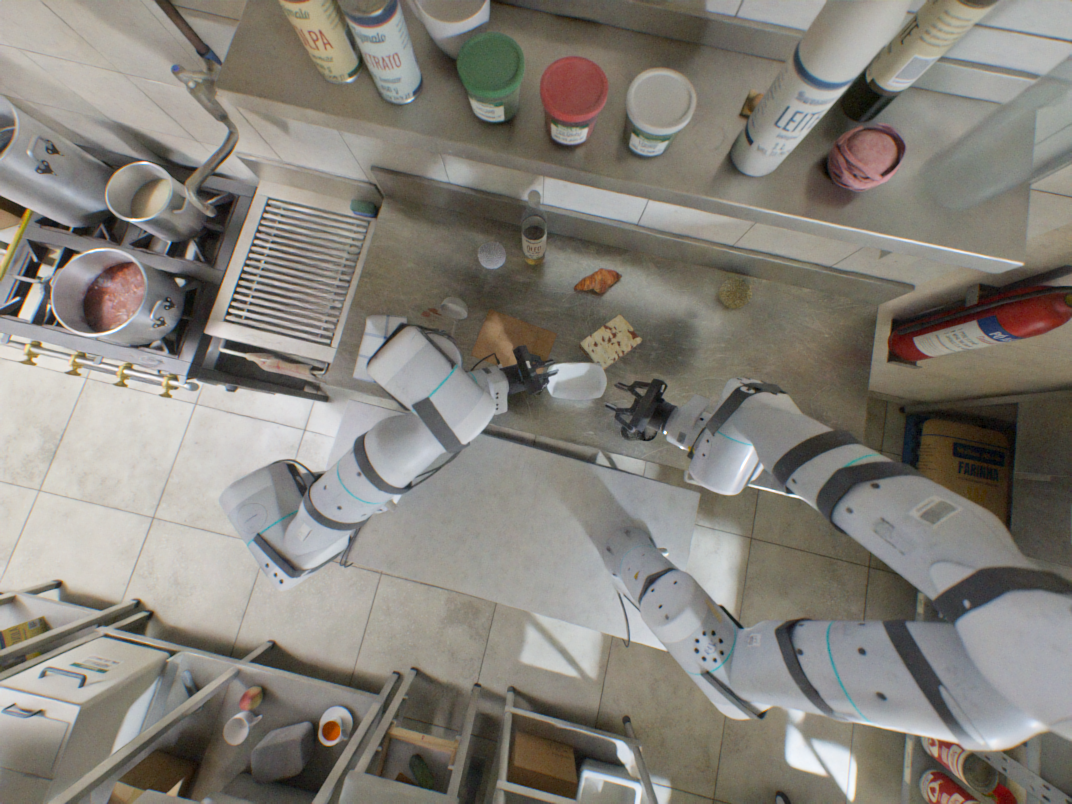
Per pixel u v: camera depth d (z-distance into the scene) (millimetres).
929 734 348
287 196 1196
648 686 1741
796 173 523
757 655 477
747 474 599
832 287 1044
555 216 1018
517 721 1564
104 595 1780
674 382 1042
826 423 1029
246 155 1105
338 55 502
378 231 1097
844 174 493
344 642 1758
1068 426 1297
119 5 732
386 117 531
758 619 1784
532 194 829
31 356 1203
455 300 986
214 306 1145
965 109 538
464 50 480
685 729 1718
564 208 1006
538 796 1226
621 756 1550
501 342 1049
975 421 1921
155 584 1788
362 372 1012
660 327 1063
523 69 477
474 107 513
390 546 939
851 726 1726
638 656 1758
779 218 524
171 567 1799
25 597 1628
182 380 1184
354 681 1736
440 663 1749
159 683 1480
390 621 1772
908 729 360
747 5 504
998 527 317
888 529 357
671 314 1068
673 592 564
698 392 1038
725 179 521
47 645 1603
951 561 314
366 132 549
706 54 548
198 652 1569
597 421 1025
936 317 1032
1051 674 251
